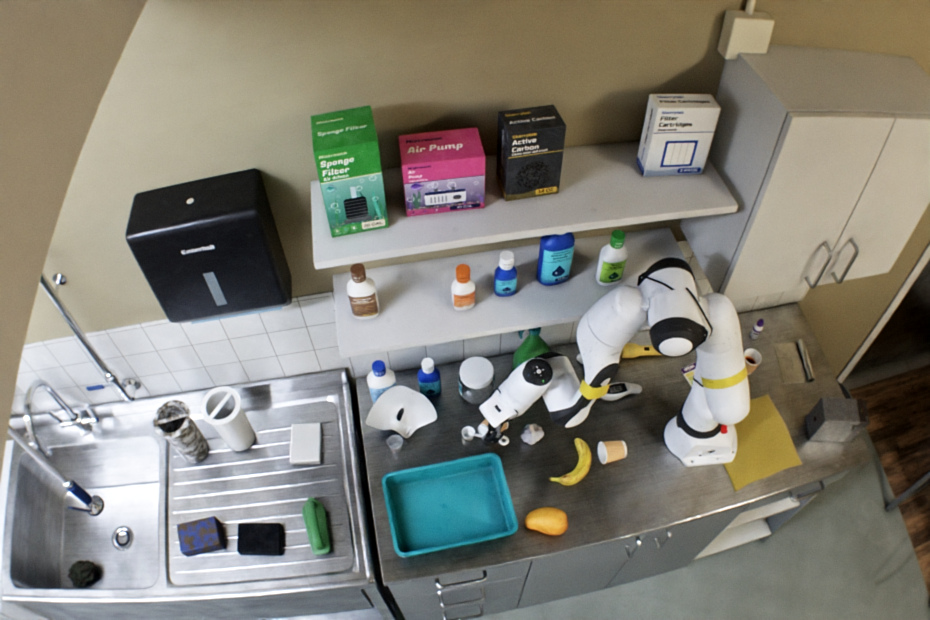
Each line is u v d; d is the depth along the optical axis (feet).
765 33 3.792
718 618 7.501
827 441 5.803
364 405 6.201
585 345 4.666
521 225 4.098
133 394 5.717
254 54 3.525
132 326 5.168
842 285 6.800
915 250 6.535
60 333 5.053
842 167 3.908
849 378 9.597
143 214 3.983
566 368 5.212
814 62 3.912
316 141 3.567
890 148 3.814
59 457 6.043
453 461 5.638
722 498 5.533
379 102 3.997
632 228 5.389
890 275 6.865
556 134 3.860
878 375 9.601
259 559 5.304
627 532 5.397
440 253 5.226
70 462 6.150
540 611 7.725
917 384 9.447
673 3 3.695
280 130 4.009
